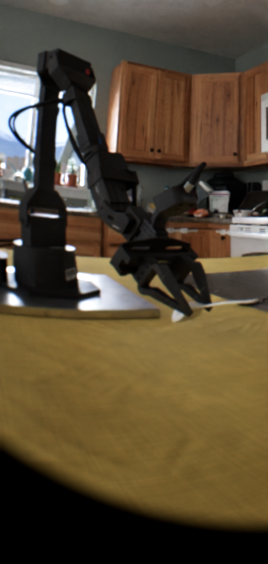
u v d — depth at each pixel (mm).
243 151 3188
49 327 430
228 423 241
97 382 291
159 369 354
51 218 660
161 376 335
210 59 3957
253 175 3546
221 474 162
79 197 2876
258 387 322
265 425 239
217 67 3983
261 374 358
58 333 415
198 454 187
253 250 2281
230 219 2590
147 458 171
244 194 3575
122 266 476
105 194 581
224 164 3177
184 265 547
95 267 1028
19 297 498
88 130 643
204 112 3314
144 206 3195
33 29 2965
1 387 218
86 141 628
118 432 202
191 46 3808
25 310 457
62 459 143
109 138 3062
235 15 3226
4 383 228
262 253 2220
